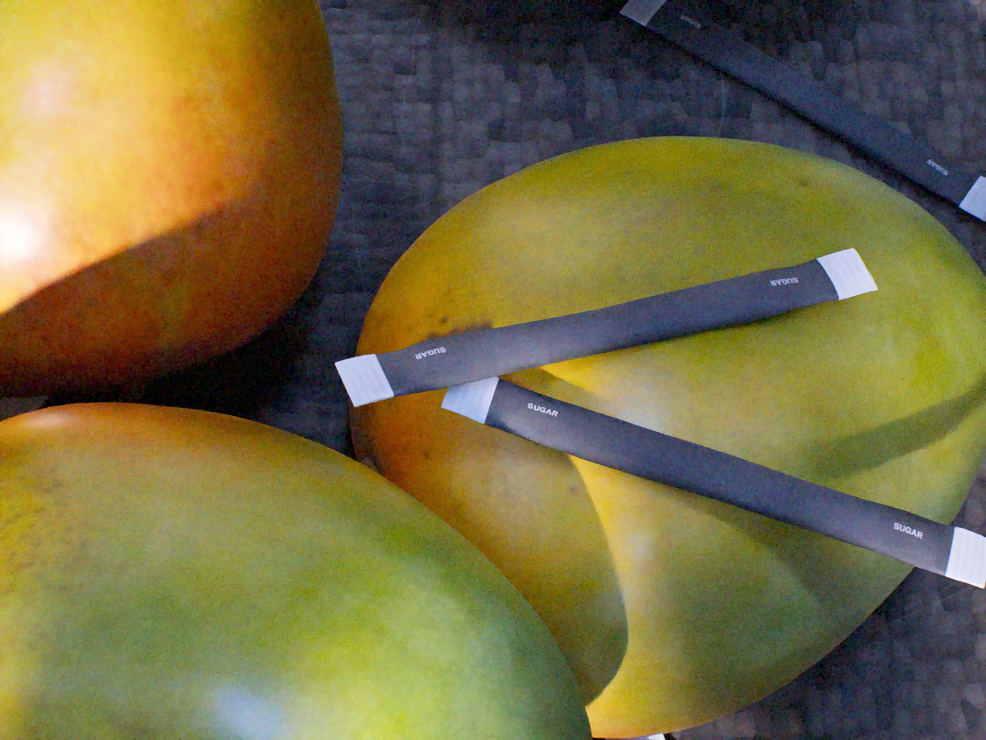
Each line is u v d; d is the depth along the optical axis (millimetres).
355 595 473
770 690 577
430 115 705
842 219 581
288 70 602
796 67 713
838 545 557
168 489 485
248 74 590
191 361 609
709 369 547
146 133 571
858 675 643
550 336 538
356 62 711
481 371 533
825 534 533
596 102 707
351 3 718
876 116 707
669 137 609
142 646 461
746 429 545
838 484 555
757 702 640
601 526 539
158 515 479
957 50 716
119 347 586
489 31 716
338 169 624
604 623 542
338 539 481
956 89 711
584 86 709
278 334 677
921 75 713
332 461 508
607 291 554
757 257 563
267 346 676
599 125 704
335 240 689
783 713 639
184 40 580
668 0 717
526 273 560
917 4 722
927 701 641
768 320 556
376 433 577
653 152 593
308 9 621
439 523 505
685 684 553
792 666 570
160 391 670
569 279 557
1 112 563
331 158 617
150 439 501
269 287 604
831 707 640
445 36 715
